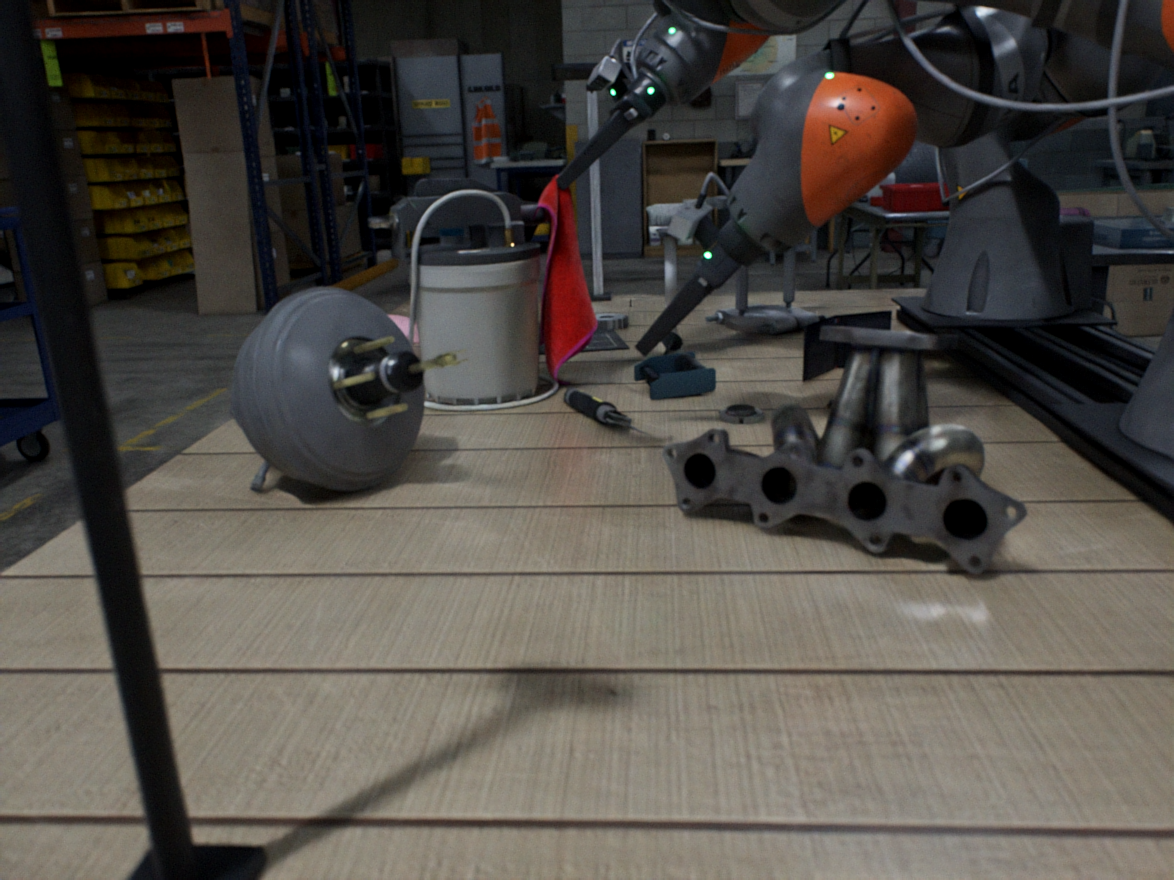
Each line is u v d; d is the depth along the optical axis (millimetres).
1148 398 930
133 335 6070
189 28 6106
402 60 10386
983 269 1558
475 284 1263
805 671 648
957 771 542
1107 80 1104
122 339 5950
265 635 722
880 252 8830
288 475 1012
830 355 1440
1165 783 526
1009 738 569
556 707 617
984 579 770
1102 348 1443
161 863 447
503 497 986
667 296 1643
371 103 10497
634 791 535
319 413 947
